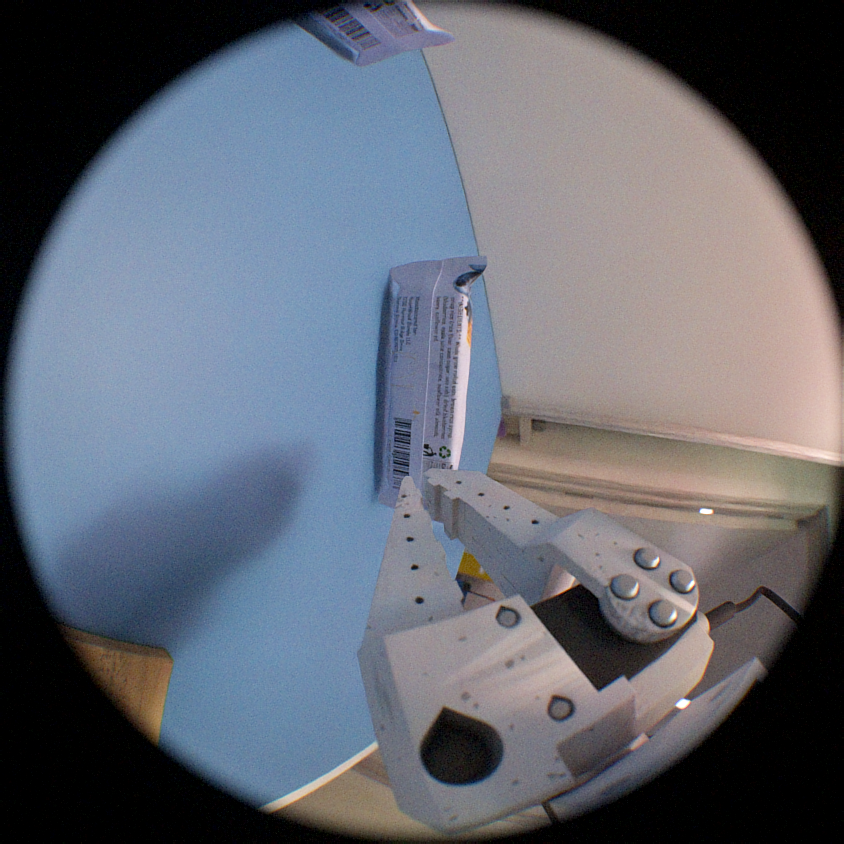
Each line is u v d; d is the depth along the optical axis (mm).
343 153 120
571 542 58
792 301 173
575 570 53
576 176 221
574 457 811
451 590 61
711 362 320
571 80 134
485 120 201
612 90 126
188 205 64
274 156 86
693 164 145
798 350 207
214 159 65
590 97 142
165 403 75
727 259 201
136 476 66
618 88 121
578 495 845
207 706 75
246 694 98
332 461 160
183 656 72
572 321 381
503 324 432
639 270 277
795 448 318
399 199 176
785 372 246
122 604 55
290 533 134
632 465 742
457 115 203
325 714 159
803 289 149
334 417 157
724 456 645
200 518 90
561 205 255
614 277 300
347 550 180
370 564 208
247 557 110
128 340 60
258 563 116
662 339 337
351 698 194
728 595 1246
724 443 408
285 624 130
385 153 150
